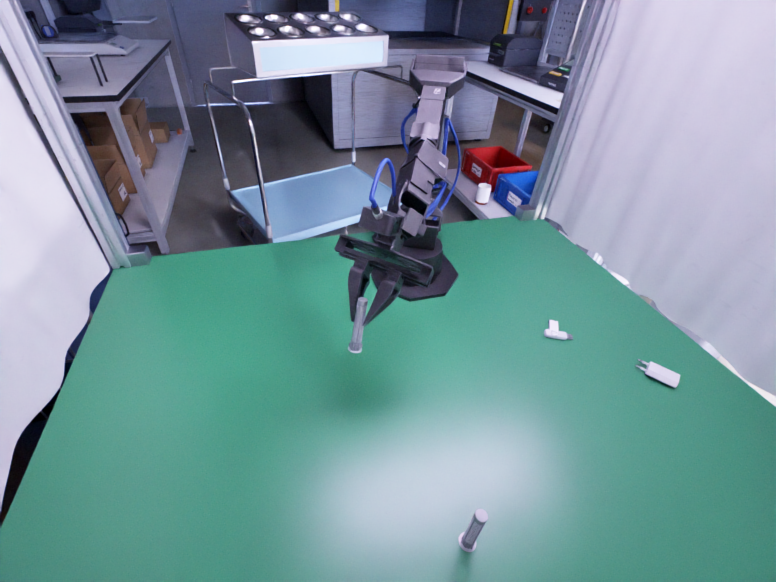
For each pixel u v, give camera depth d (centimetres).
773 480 55.4
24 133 65.8
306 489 52.6
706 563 47.1
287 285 87.2
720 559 47.5
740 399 66.3
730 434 61.0
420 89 68.4
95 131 244.2
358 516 50.1
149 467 54.3
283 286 86.9
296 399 63.8
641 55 80.7
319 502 51.3
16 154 63.5
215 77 467.3
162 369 67.8
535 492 53.1
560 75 186.3
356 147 378.0
